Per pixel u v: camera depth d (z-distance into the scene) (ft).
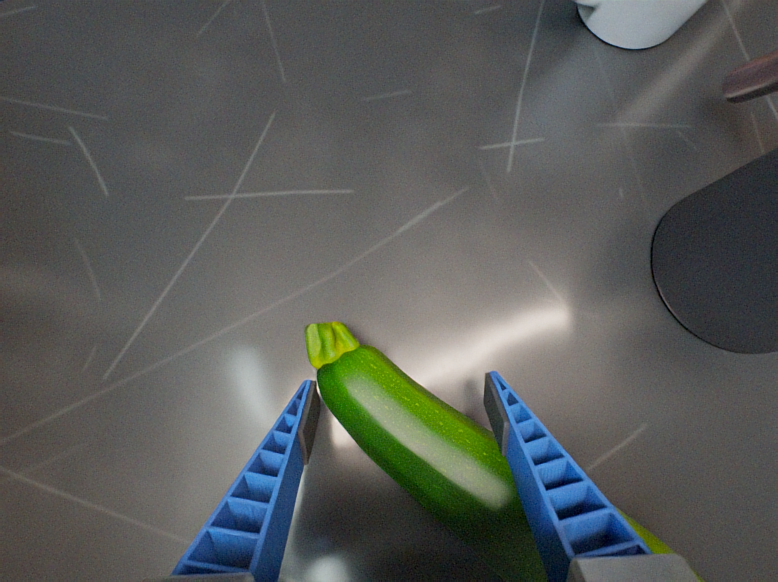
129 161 0.726
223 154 0.731
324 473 0.628
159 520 0.611
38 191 0.713
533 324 0.678
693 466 0.637
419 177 0.728
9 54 0.766
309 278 0.688
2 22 0.780
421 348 0.667
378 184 0.724
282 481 0.418
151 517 0.612
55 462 0.626
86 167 0.723
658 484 0.631
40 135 0.734
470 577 0.602
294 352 0.663
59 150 0.729
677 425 0.648
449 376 0.659
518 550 0.482
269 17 0.790
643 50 0.786
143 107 0.748
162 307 0.675
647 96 0.766
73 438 0.633
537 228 0.711
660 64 0.780
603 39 0.783
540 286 0.691
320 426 0.641
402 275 0.691
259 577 0.340
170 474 0.624
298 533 0.610
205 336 0.667
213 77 0.762
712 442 0.644
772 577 0.607
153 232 0.701
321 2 0.798
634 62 0.781
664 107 0.762
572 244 0.706
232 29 0.784
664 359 0.669
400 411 0.530
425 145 0.740
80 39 0.775
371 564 0.603
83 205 0.709
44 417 0.639
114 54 0.769
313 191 0.720
